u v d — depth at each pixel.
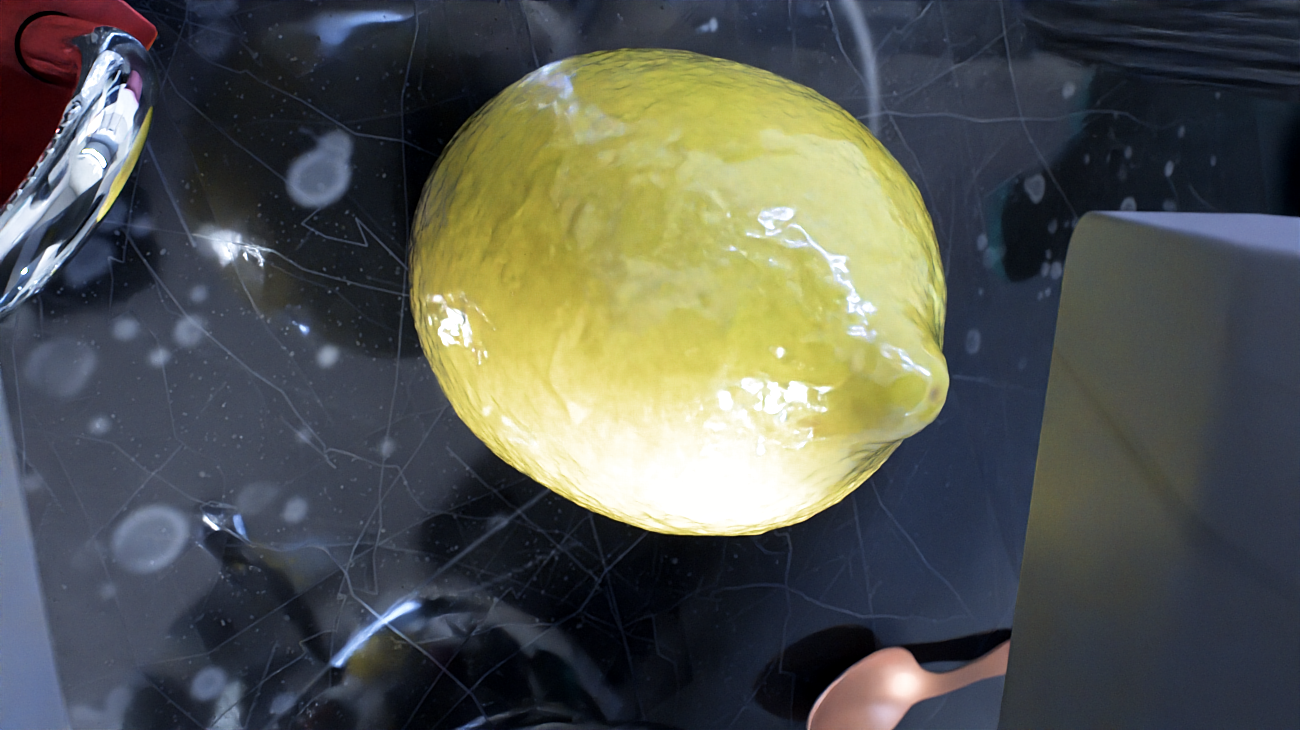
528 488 0.209
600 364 0.132
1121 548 0.075
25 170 0.113
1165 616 0.068
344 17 0.169
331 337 0.180
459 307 0.146
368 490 0.190
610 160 0.134
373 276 0.182
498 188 0.142
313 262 0.175
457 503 0.201
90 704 0.172
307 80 0.168
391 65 0.175
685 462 0.133
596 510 0.151
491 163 0.145
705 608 0.244
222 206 0.165
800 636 0.264
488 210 0.143
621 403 0.132
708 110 0.135
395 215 0.181
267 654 0.187
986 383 0.283
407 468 0.194
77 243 0.089
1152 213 0.080
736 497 0.136
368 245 0.180
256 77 0.164
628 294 0.129
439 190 0.154
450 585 0.204
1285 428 0.058
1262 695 0.062
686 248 0.128
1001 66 0.257
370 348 0.184
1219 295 0.062
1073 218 0.287
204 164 0.163
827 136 0.135
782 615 0.259
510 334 0.139
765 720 0.264
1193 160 0.313
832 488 0.140
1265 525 0.060
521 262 0.137
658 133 0.134
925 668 0.297
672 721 0.246
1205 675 0.065
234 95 0.163
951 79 0.249
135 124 0.091
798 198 0.129
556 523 0.215
